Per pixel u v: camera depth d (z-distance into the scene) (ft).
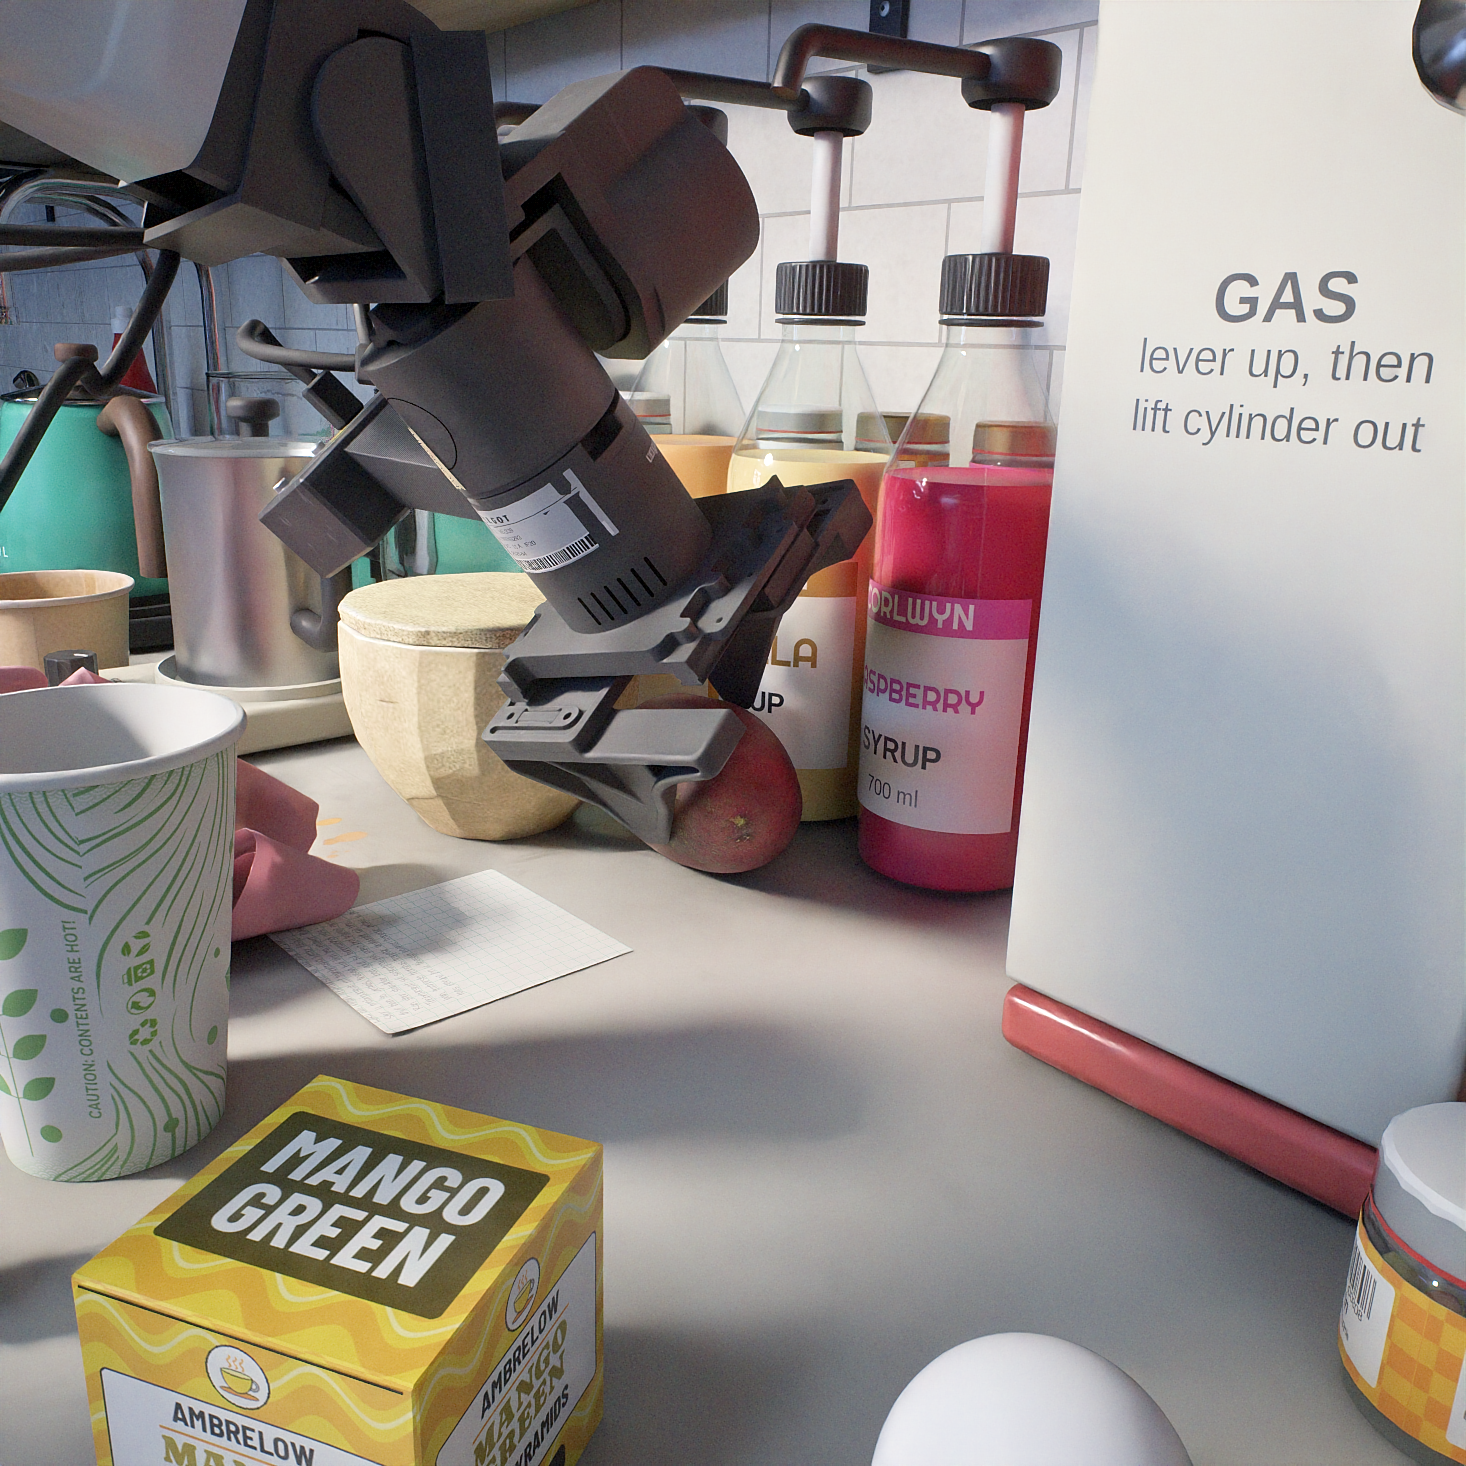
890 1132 1.134
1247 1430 0.829
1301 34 0.887
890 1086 1.205
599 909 1.561
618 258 1.194
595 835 1.794
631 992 1.365
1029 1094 1.198
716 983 1.389
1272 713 0.984
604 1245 0.982
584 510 1.229
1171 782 1.060
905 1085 1.207
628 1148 1.101
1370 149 0.866
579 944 1.465
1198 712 1.031
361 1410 0.600
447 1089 1.180
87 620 2.293
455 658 1.585
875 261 2.434
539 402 1.173
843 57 1.294
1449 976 0.917
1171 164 0.973
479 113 1.014
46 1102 1.006
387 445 1.375
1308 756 0.968
